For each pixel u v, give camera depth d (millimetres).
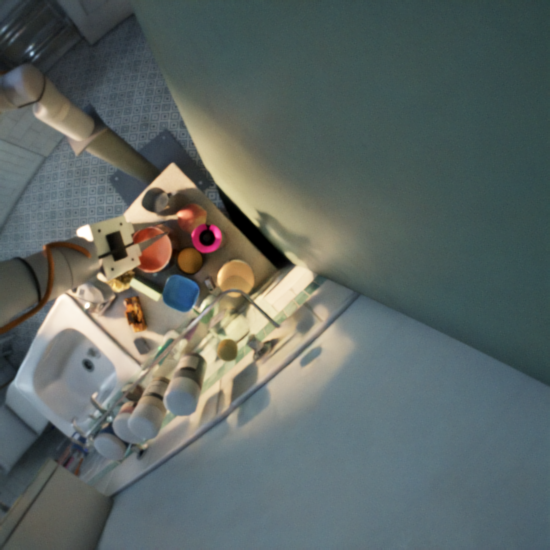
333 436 163
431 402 126
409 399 141
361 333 240
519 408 79
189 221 594
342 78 59
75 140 570
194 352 352
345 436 155
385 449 124
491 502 57
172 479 251
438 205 71
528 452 61
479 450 81
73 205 1294
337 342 260
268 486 159
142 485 283
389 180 84
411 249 110
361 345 226
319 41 51
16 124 790
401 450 116
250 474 183
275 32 58
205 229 494
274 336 382
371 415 154
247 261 702
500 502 54
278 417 228
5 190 1031
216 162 351
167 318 694
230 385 354
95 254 306
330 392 206
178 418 393
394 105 54
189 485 220
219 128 196
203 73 120
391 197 92
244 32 66
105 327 668
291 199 211
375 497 101
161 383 332
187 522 167
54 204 1265
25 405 996
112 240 346
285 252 602
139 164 961
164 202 640
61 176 1242
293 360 299
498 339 89
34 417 1017
